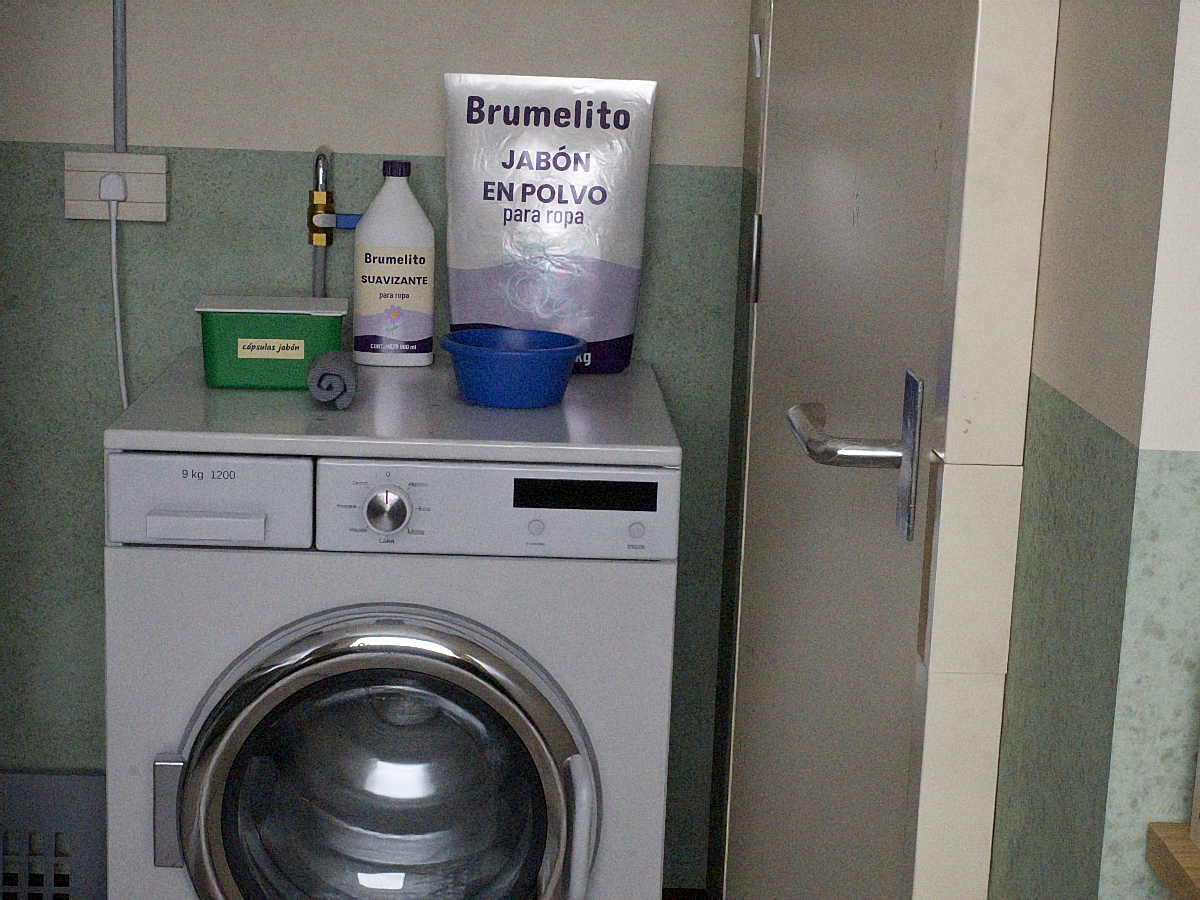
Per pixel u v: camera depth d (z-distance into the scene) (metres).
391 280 2.582
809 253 1.770
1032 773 1.147
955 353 1.172
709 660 2.865
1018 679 1.185
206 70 2.684
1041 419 1.151
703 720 2.882
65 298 2.738
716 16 2.690
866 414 1.461
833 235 1.639
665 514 2.199
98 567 2.812
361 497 2.185
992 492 1.189
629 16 2.686
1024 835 1.161
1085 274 1.071
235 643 2.217
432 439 2.180
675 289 2.760
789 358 1.878
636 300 2.598
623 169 2.557
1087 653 1.046
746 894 2.080
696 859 2.923
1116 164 1.021
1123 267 1.004
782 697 1.856
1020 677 1.180
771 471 1.983
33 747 2.861
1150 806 1.004
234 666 2.230
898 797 1.301
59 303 2.739
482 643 2.194
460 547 2.199
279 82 2.690
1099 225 1.048
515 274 2.569
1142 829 1.006
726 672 2.744
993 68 1.140
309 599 2.210
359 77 2.692
